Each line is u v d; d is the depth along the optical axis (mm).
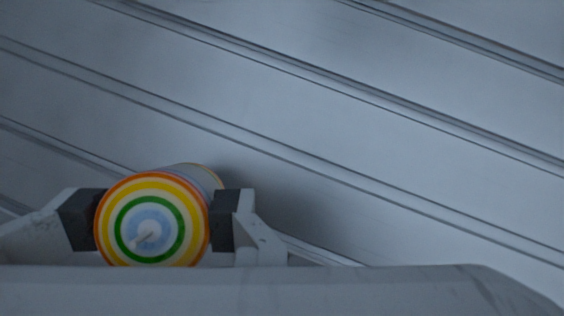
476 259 183
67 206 97
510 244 193
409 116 195
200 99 192
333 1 184
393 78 183
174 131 194
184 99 193
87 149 198
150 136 195
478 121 181
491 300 57
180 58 192
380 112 184
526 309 54
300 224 190
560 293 180
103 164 210
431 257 185
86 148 198
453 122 188
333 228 189
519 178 180
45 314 53
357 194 187
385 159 185
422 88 182
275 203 191
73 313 53
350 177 199
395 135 184
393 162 185
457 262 184
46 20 198
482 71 180
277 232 203
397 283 61
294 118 188
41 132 201
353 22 184
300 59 187
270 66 189
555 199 179
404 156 184
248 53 201
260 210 191
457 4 179
